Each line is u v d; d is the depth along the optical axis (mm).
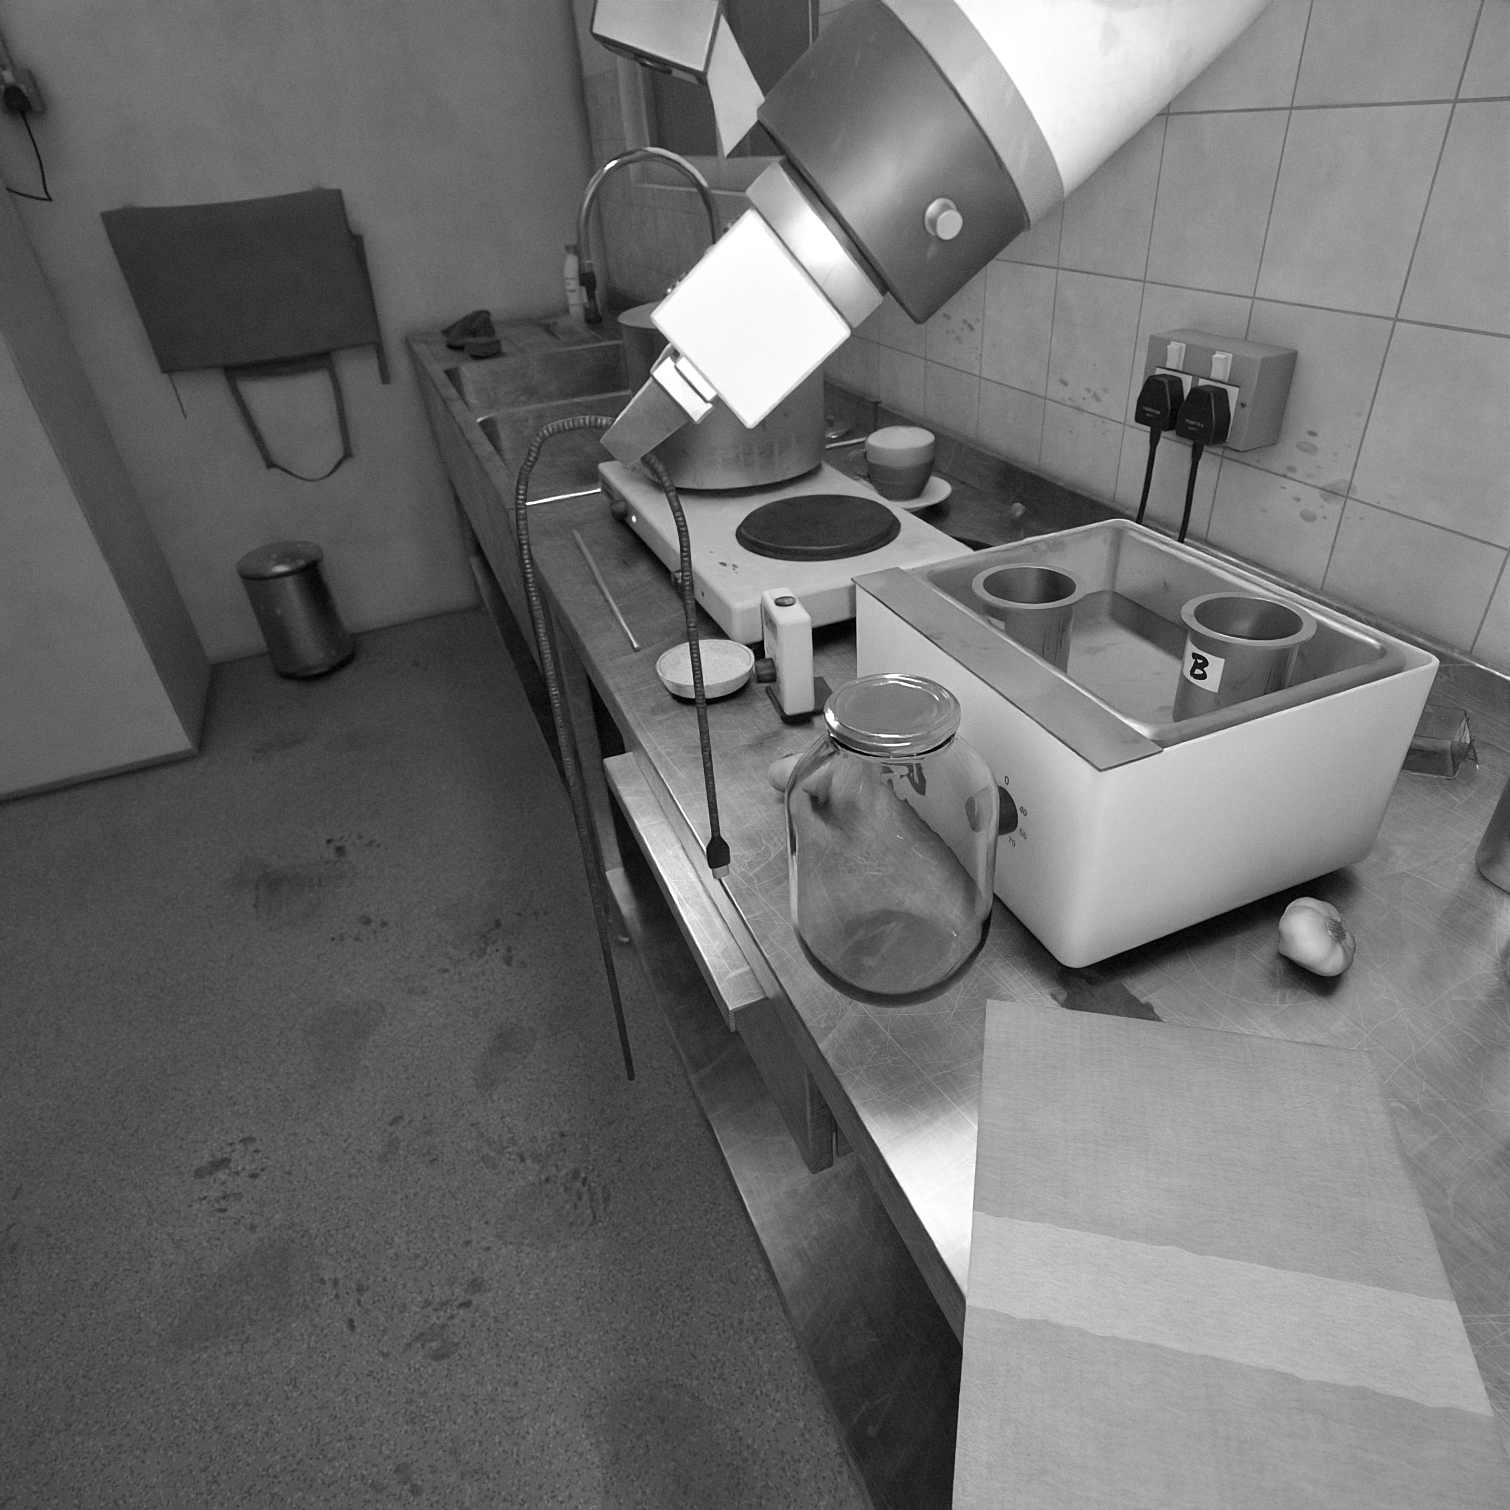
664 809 874
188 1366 1327
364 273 2755
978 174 328
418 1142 1599
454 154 2740
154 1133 1651
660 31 331
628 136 2530
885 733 519
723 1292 1360
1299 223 854
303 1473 1210
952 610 697
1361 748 606
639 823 876
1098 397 1145
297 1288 1408
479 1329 1341
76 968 2007
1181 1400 416
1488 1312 440
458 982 1897
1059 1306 451
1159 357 985
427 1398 1272
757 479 1252
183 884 2216
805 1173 1285
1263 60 845
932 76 314
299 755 2654
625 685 991
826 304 349
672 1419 1231
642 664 1026
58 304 2578
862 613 756
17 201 2448
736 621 998
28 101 2320
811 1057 612
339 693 2941
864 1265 1178
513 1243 1442
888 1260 1181
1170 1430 407
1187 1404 414
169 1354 1343
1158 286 1018
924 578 747
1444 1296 443
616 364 2595
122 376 2707
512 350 2600
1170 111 948
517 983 1883
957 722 528
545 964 1921
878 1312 1131
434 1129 1618
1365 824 653
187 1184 1564
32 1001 1936
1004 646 646
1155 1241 473
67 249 2530
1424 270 766
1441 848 700
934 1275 494
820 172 329
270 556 2874
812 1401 1237
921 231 337
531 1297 1373
